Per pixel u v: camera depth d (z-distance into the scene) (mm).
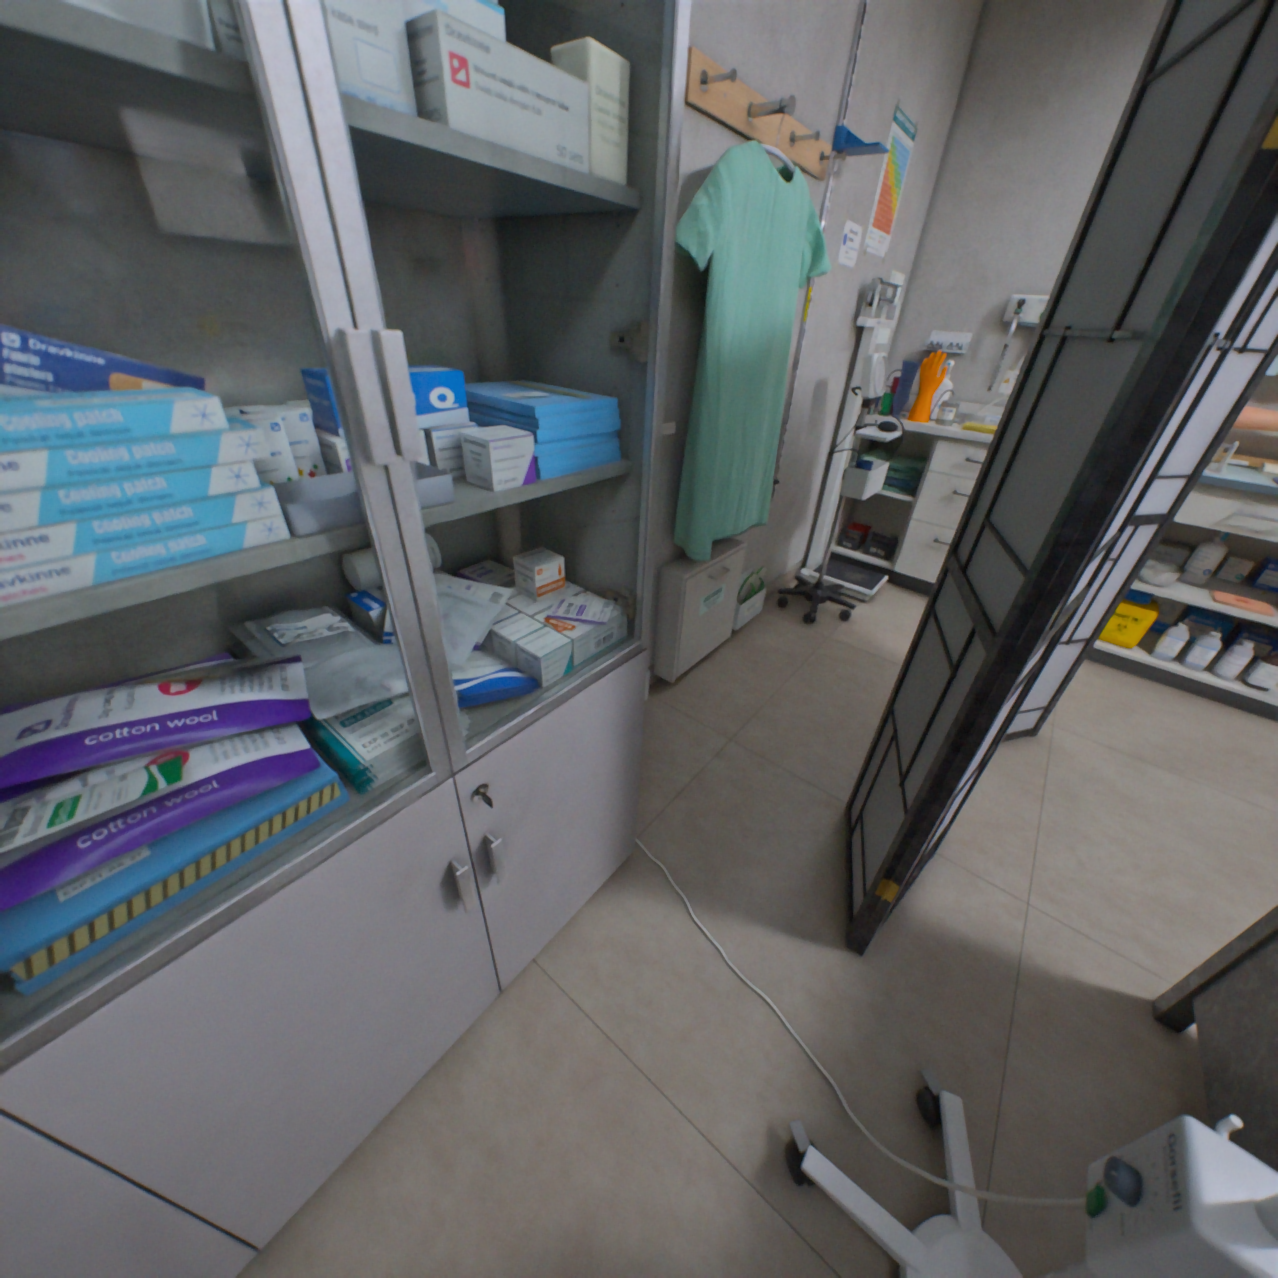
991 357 2511
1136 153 679
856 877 1270
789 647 2279
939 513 2567
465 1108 916
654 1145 890
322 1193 819
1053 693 1764
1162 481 1343
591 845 1099
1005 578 793
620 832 1197
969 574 952
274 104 326
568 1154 874
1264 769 1801
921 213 2395
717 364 1293
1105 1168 478
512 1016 1038
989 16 2094
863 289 2197
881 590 2834
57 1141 462
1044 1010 1109
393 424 449
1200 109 561
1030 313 2319
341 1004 676
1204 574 2134
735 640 2300
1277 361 1987
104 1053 460
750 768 1651
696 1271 776
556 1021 1035
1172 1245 408
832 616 2546
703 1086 963
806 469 2448
